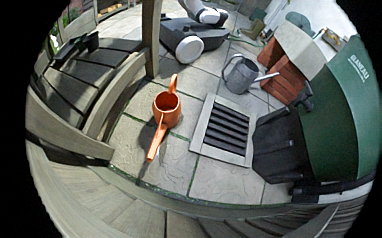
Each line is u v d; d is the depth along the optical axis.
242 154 0.541
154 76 0.581
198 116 0.590
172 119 0.434
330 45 0.356
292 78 0.637
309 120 0.261
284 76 0.659
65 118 0.170
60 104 0.165
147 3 0.199
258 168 0.522
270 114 0.584
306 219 0.198
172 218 0.219
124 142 0.433
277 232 0.163
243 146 0.557
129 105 0.500
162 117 0.390
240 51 1.020
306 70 0.501
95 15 0.466
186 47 0.558
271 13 1.749
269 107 0.804
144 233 0.114
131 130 0.463
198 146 0.492
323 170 0.202
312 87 0.263
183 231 0.170
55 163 0.073
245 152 0.548
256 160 0.543
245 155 0.545
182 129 0.541
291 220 0.244
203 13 0.539
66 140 0.119
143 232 0.116
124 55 0.322
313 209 0.285
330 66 0.161
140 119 0.496
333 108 0.161
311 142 0.249
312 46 0.335
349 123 0.102
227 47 0.971
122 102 0.492
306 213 0.276
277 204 0.530
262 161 0.504
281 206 0.531
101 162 0.363
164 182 0.429
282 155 0.401
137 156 0.433
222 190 0.484
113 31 0.676
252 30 1.253
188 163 0.490
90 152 0.230
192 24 0.691
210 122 0.598
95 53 0.284
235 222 0.278
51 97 0.134
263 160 0.499
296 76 0.604
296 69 0.558
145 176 0.413
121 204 0.177
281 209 0.438
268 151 0.459
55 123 0.077
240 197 0.491
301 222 0.193
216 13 0.585
